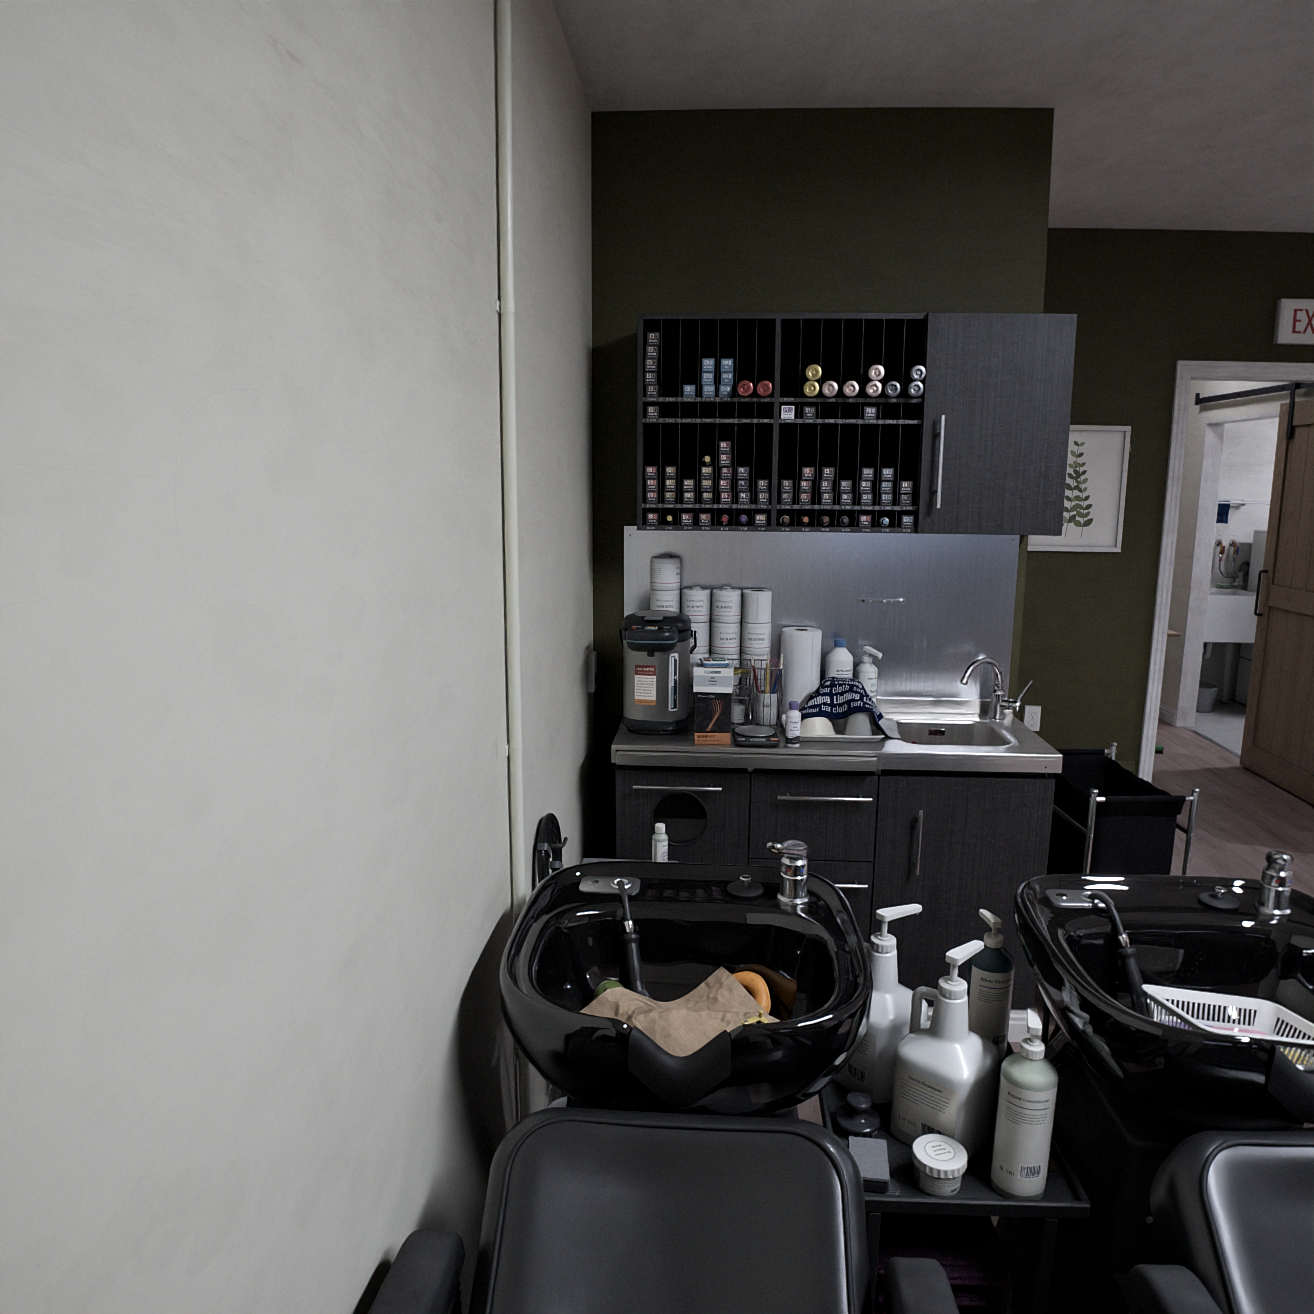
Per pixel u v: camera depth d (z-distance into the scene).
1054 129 2.949
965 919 2.774
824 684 2.889
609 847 3.299
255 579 0.840
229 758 0.799
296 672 0.927
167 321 0.691
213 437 0.762
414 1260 1.118
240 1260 0.817
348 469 1.048
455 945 1.524
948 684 3.109
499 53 1.645
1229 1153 1.217
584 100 2.725
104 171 0.611
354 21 1.020
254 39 0.802
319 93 0.939
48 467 0.569
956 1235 1.651
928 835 2.735
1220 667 7.343
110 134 0.615
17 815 0.548
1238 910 1.747
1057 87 2.625
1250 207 3.706
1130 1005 1.706
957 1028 1.595
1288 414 5.138
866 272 2.899
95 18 0.592
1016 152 2.804
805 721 2.798
